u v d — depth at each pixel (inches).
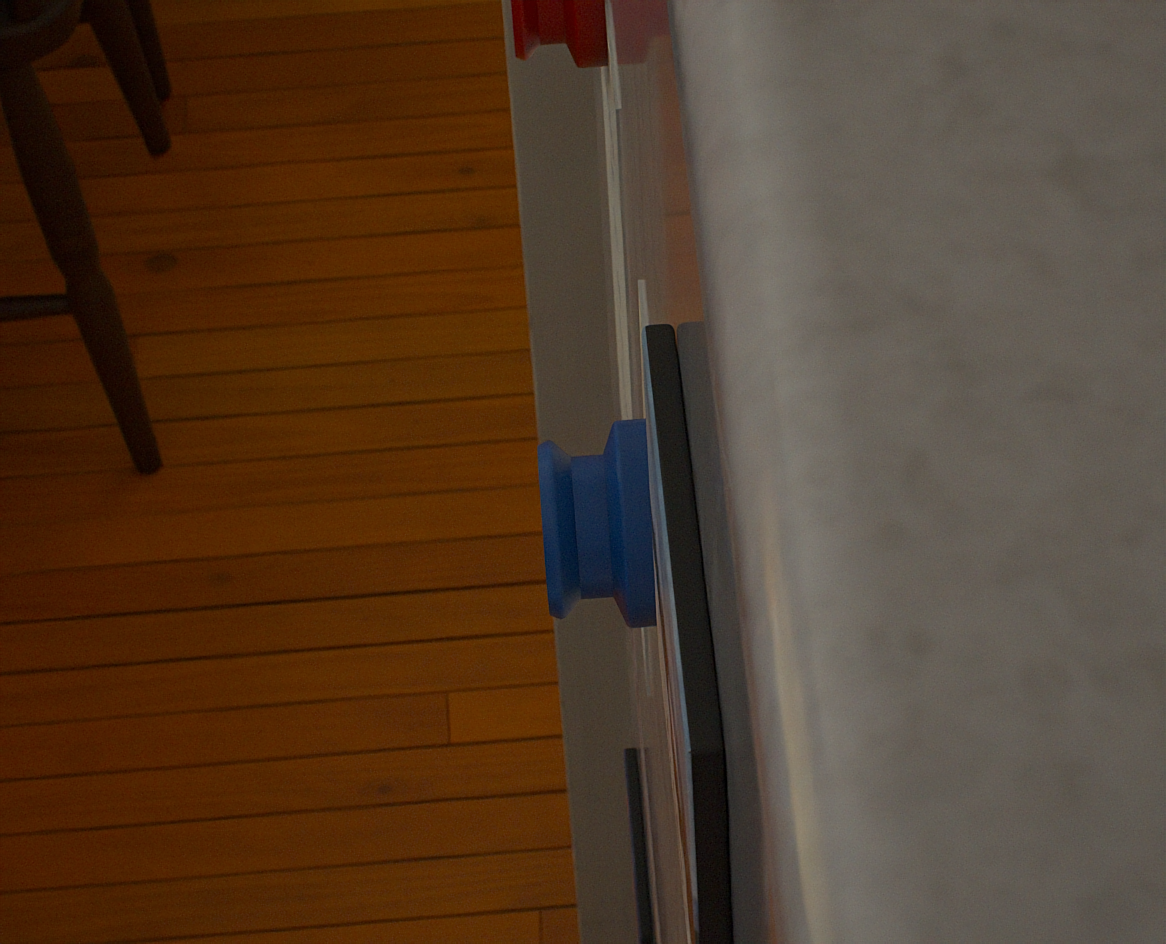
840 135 11.98
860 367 11.14
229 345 106.09
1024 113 12.04
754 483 11.05
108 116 114.23
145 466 101.71
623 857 54.24
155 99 110.88
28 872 91.52
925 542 10.58
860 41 12.36
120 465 102.44
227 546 99.94
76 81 115.61
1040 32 12.37
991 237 11.58
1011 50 12.30
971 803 9.83
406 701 95.50
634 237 21.49
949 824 9.78
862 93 12.15
